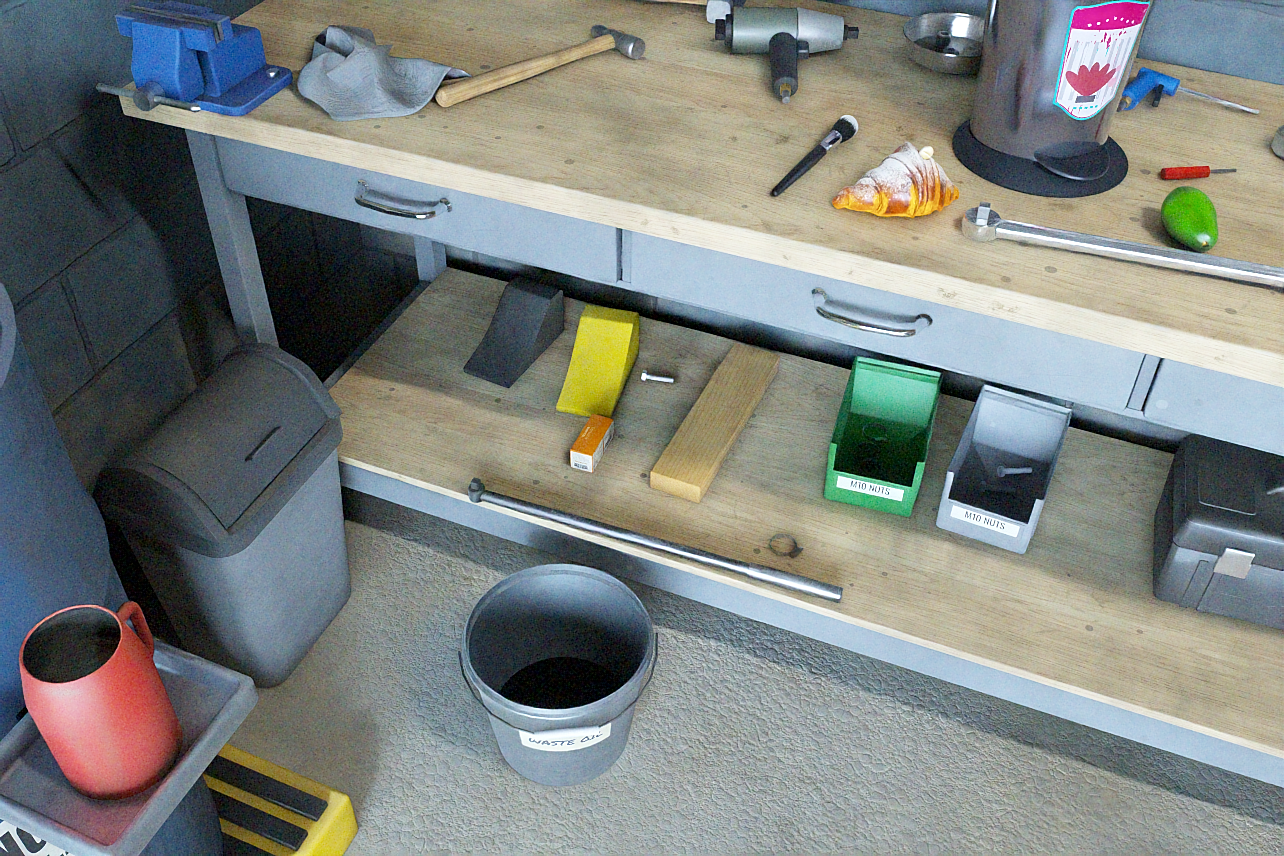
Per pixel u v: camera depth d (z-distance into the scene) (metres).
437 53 1.704
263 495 1.748
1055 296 1.270
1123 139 1.534
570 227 1.530
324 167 1.632
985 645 1.743
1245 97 1.632
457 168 1.469
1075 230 1.368
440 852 1.759
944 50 1.658
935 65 1.644
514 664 1.934
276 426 1.789
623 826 1.794
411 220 1.630
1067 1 1.293
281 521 1.806
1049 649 1.738
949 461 2.036
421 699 1.962
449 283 2.416
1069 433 2.092
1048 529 1.918
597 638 1.928
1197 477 1.751
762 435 2.082
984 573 1.848
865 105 1.594
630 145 1.505
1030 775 1.861
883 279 1.329
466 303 2.365
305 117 1.558
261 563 1.788
